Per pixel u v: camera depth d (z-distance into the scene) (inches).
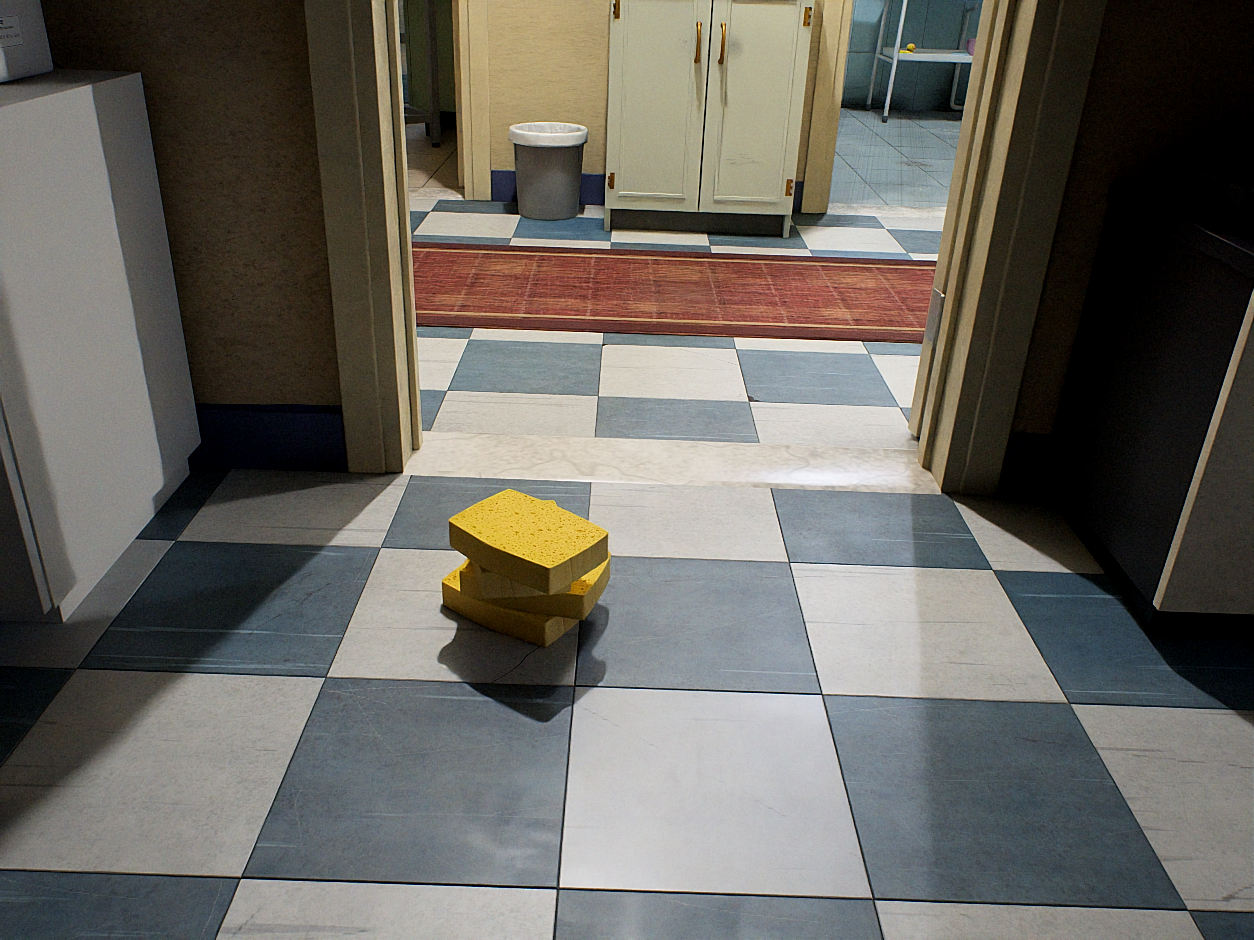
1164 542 51.61
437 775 43.44
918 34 229.75
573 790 42.95
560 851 40.18
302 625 52.52
